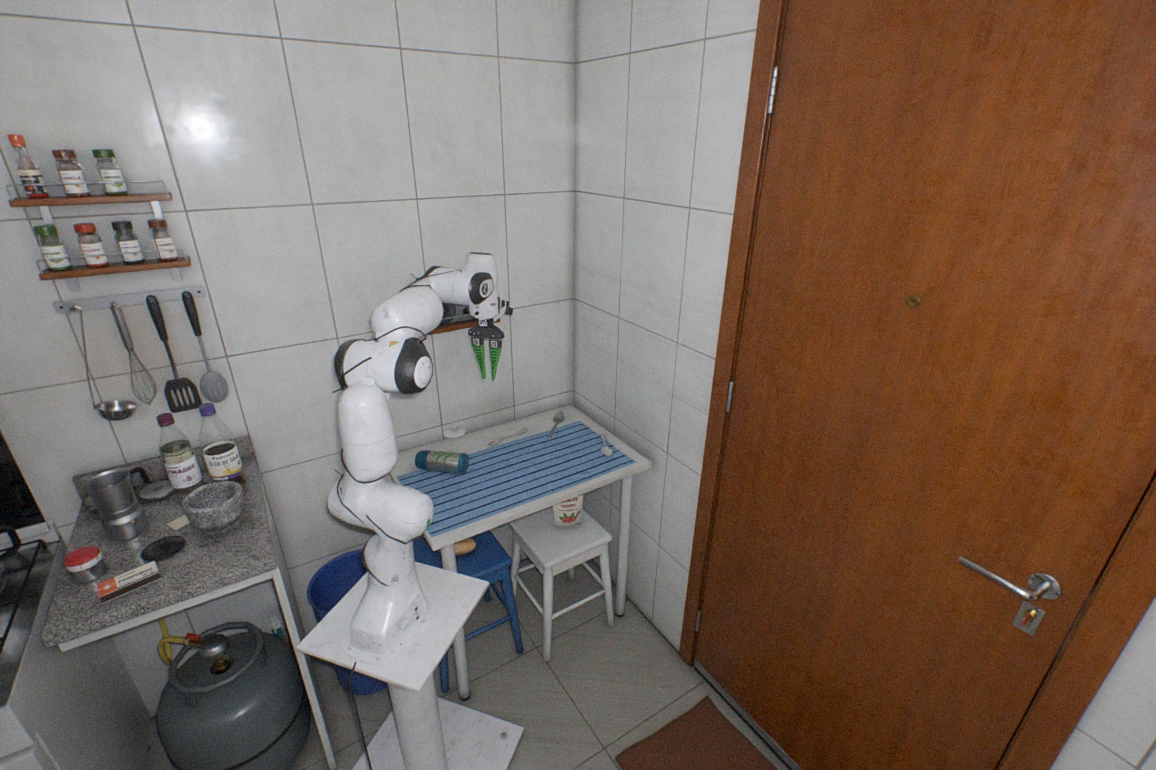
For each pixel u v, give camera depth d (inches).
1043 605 39.41
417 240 68.48
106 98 49.04
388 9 58.14
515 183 72.78
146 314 56.25
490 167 70.18
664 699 74.85
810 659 59.68
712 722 71.63
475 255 58.69
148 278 55.28
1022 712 42.26
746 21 49.07
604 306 78.05
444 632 52.33
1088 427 34.99
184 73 51.25
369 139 61.56
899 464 46.20
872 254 44.20
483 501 66.91
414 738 59.27
